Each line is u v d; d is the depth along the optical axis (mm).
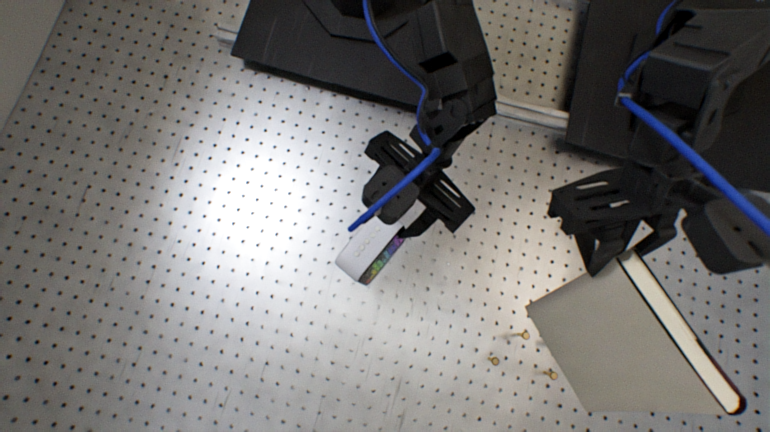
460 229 751
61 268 704
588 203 366
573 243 757
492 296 730
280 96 786
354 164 766
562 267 747
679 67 303
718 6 323
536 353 714
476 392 696
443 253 741
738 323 742
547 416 694
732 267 290
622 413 701
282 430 670
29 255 706
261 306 707
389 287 724
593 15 813
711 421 707
